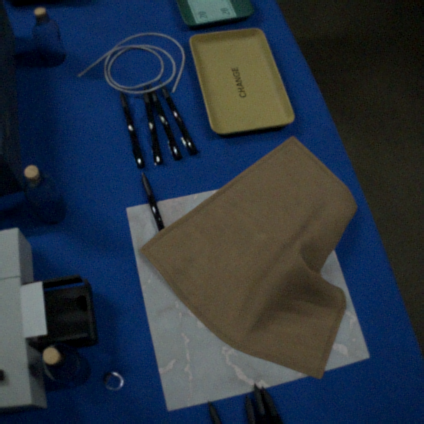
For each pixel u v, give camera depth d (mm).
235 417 512
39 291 505
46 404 505
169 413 512
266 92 702
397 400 521
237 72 716
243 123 676
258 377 532
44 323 491
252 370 535
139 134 668
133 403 516
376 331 557
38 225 605
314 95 706
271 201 627
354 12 1844
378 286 582
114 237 601
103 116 680
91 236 601
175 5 783
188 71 719
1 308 499
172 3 785
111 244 597
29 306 499
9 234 536
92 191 628
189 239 599
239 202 625
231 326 555
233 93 699
